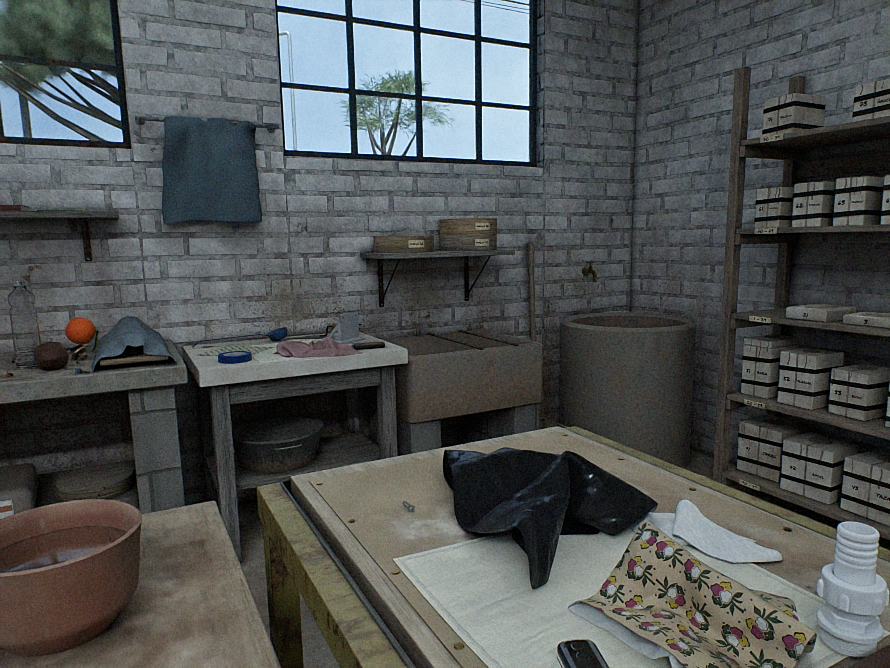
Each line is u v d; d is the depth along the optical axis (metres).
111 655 0.620
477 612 0.611
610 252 3.696
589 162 3.535
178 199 2.527
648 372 3.047
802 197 2.500
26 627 0.588
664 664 0.531
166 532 0.881
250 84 2.654
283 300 2.840
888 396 2.255
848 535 0.529
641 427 3.092
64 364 2.056
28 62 2.356
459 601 0.630
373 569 0.700
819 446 2.508
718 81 3.141
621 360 3.057
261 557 2.379
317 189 2.845
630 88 3.595
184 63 2.529
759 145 2.606
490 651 0.552
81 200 2.430
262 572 2.271
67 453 2.524
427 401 2.634
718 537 0.731
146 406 2.072
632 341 3.029
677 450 3.173
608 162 3.597
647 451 3.113
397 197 3.028
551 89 3.354
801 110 2.513
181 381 2.074
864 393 2.334
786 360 2.575
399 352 2.482
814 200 2.462
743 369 2.767
